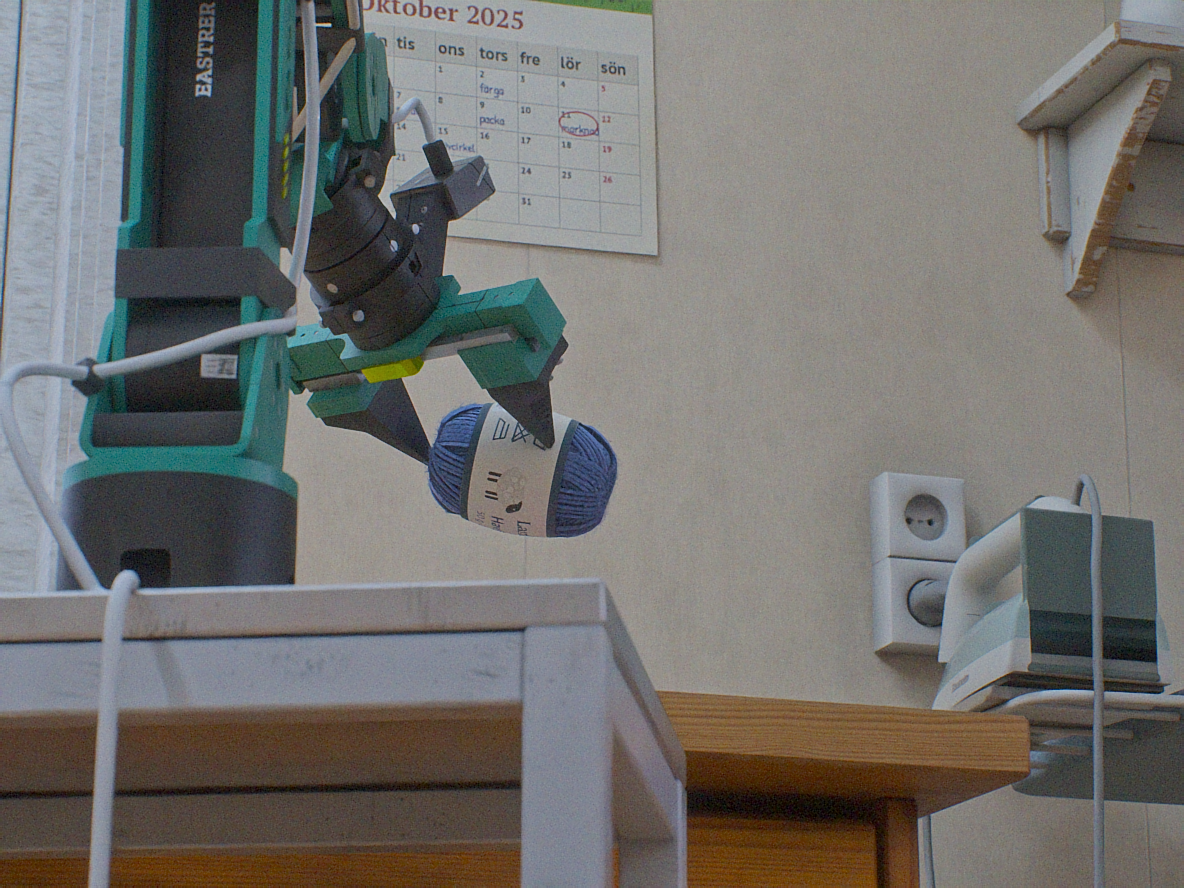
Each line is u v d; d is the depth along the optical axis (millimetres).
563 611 938
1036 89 2467
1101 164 2371
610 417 2257
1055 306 2412
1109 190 2361
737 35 2390
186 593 955
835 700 2249
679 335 2295
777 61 2395
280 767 1191
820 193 2372
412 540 2177
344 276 1497
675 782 1202
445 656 940
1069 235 2417
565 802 920
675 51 2367
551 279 2274
